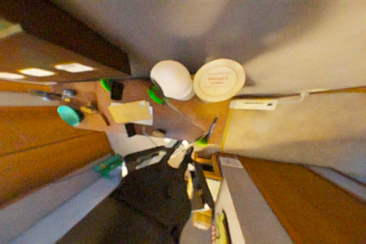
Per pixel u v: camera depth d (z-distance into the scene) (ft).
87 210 3.818
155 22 0.339
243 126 3.346
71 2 0.277
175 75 0.404
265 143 3.390
